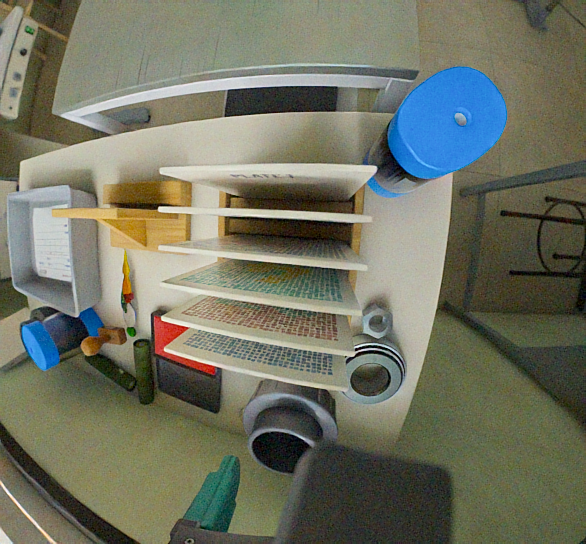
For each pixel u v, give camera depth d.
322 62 0.179
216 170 0.103
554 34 0.521
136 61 0.225
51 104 1.289
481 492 0.166
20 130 1.306
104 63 0.238
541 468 0.160
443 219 0.200
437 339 0.595
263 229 0.204
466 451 0.235
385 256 0.218
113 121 0.380
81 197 0.272
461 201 0.782
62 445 0.210
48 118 1.307
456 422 0.294
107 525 0.128
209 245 0.125
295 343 0.103
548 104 0.611
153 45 0.217
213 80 0.223
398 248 0.214
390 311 0.222
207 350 0.125
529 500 0.127
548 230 0.686
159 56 0.217
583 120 0.558
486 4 0.606
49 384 0.311
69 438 0.225
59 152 0.319
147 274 0.292
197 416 0.304
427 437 0.276
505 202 0.732
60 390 0.307
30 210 0.351
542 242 0.699
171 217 0.242
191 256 0.271
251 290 0.115
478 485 0.177
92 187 0.303
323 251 0.127
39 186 0.345
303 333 0.113
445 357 0.498
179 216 0.255
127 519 0.149
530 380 0.351
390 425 0.235
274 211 0.098
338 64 0.177
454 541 0.121
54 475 0.166
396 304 0.220
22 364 0.335
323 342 0.104
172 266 0.280
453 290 0.826
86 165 0.303
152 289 0.292
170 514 0.168
